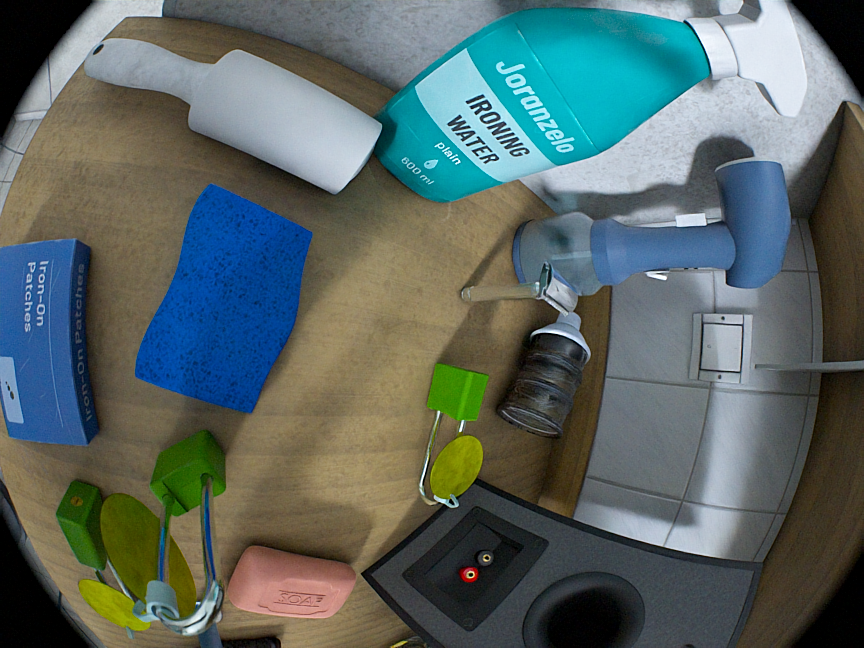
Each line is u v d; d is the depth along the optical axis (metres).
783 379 0.163
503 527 0.196
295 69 0.130
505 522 0.201
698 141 0.150
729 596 0.052
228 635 0.087
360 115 0.121
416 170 0.178
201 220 0.095
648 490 0.270
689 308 0.275
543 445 0.364
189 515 0.101
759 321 0.198
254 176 0.130
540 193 0.326
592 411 0.347
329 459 0.169
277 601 0.107
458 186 0.186
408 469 0.213
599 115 0.097
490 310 0.271
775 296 0.181
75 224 0.055
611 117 0.096
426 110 0.131
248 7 0.073
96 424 0.067
